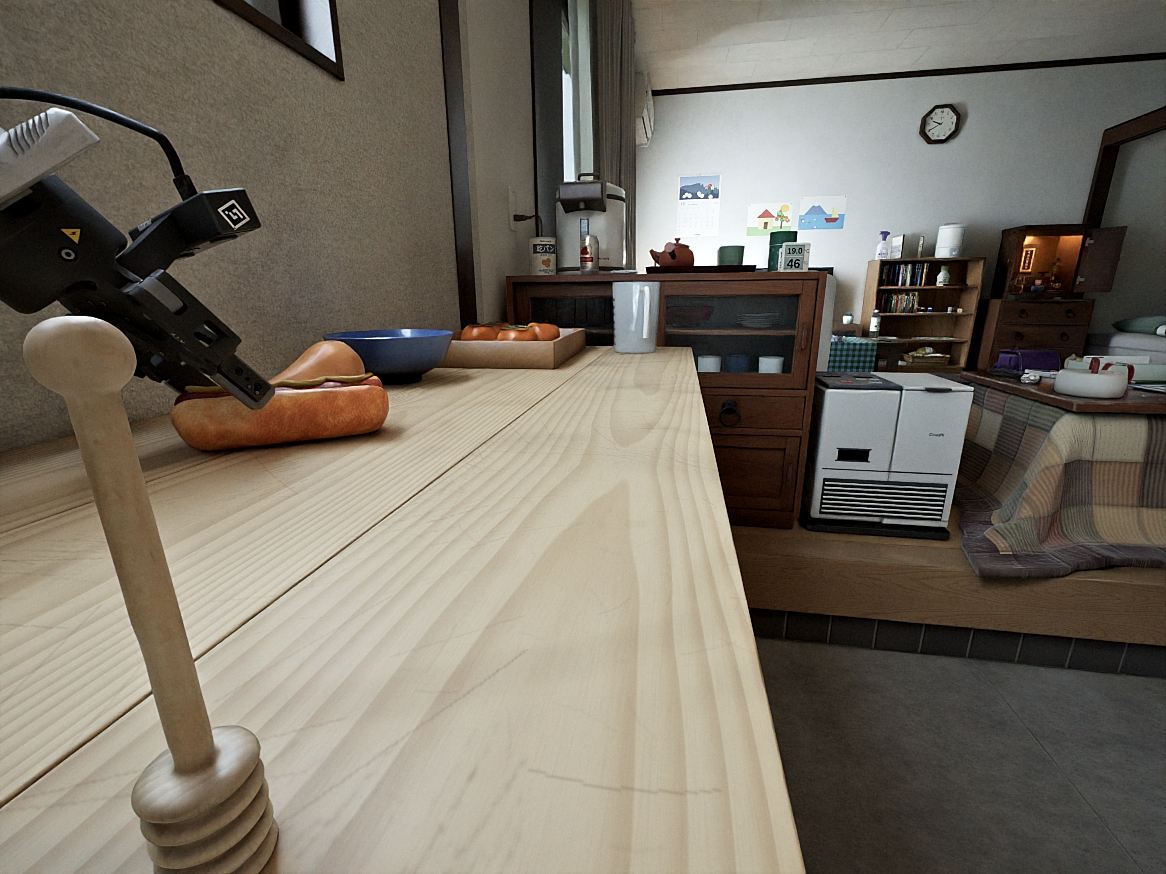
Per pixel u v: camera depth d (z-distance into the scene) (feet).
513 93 5.111
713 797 0.396
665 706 0.485
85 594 0.675
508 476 1.109
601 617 0.620
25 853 0.360
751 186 15.094
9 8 1.311
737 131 14.787
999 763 3.500
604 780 0.411
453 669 0.535
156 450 1.316
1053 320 13.486
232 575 0.719
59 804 0.394
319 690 0.507
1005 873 2.836
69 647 0.572
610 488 1.036
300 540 0.822
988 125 13.739
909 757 3.550
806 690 4.158
